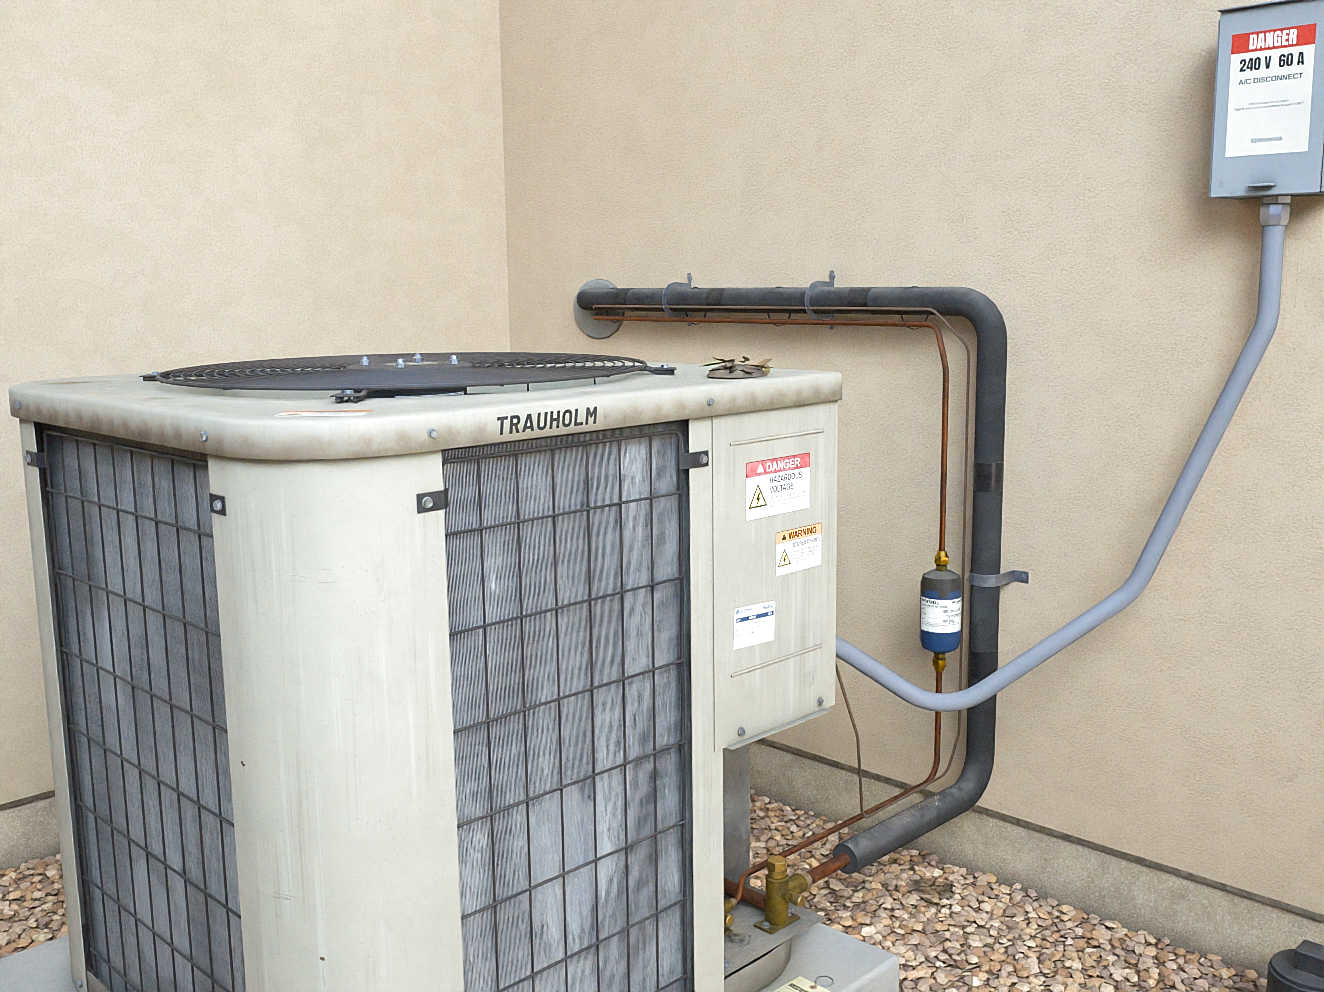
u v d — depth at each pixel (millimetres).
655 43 2442
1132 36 1799
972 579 2017
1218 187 1662
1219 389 1776
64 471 1508
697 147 2400
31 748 2228
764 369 1586
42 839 2264
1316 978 1630
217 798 1350
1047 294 1939
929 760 2202
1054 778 2035
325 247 2522
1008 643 2063
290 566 1178
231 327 2403
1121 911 1988
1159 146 1792
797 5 2198
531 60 2698
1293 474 1721
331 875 1222
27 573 2192
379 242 2606
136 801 1511
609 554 1415
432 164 2675
